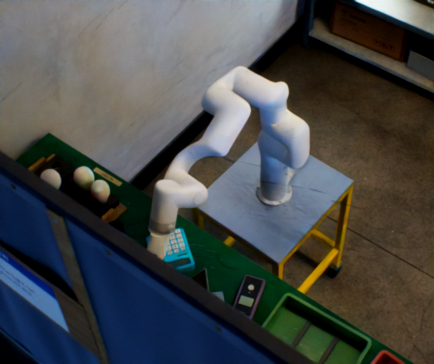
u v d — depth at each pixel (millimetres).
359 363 2050
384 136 3635
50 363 1654
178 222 2429
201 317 900
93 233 932
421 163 3524
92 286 1100
